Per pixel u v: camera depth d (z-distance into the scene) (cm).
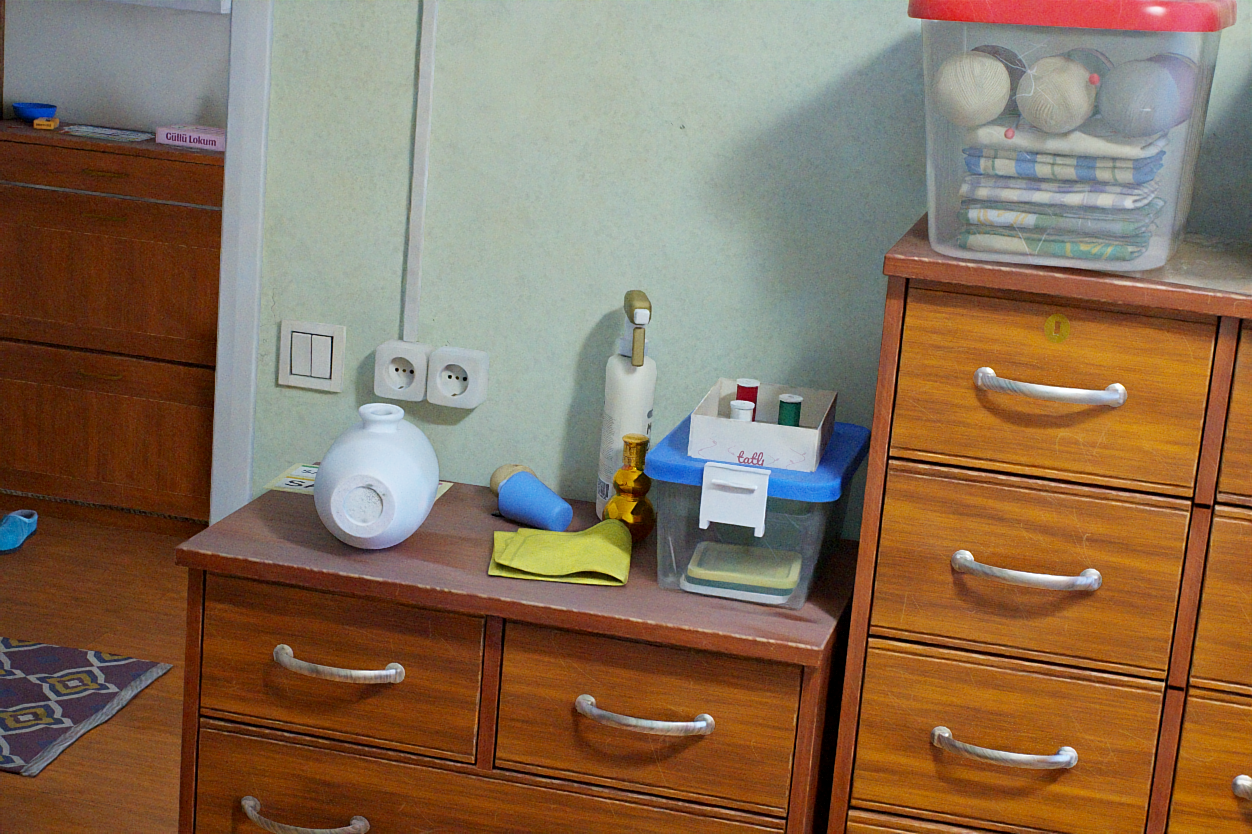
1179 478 231.1
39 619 545.0
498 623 248.6
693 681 244.4
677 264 277.6
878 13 265.6
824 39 267.7
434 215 283.8
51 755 464.4
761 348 277.3
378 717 254.3
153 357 607.4
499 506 271.4
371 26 280.7
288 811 259.5
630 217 277.8
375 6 280.0
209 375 599.3
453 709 251.9
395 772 255.2
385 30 280.3
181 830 263.4
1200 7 216.5
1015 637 238.6
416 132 280.9
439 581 248.2
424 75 279.2
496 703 250.7
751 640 238.6
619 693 246.8
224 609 256.1
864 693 243.9
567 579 251.5
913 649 241.6
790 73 269.5
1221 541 230.9
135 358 607.3
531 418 286.2
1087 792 240.2
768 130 271.5
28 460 617.0
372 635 252.4
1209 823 237.8
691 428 248.5
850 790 248.3
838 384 275.9
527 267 282.3
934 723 242.7
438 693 251.9
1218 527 230.7
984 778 242.6
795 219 273.0
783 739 243.3
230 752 259.7
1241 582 231.3
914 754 243.9
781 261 274.4
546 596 246.2
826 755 256.0
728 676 243.4
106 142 593.6
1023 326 231.7
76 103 625.7
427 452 259.3
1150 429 230.8
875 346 273.8
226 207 289.0
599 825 250.6
